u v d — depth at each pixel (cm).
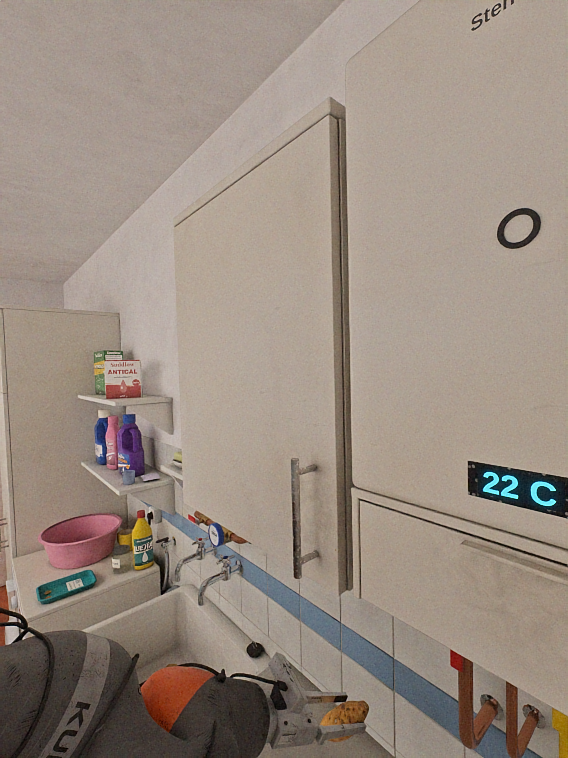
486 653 36.2
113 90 106.6
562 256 29.8
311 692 70.2
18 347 183.3
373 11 76.6
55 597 146.1
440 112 36.7
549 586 31.9
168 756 44.2
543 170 30.5
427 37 37.4
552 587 31.7
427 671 73.5
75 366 200.2
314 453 52.7
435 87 37.0
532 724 57.5
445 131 36.4
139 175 153.2
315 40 89.2
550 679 32.1
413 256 39.7
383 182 42.1
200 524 146.8
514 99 31.8
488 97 33.4
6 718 36.5
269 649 114.7
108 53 94.1
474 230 34.8
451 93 35.8
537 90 30.5
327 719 70.9
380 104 41.9
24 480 185.8
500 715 63.3
